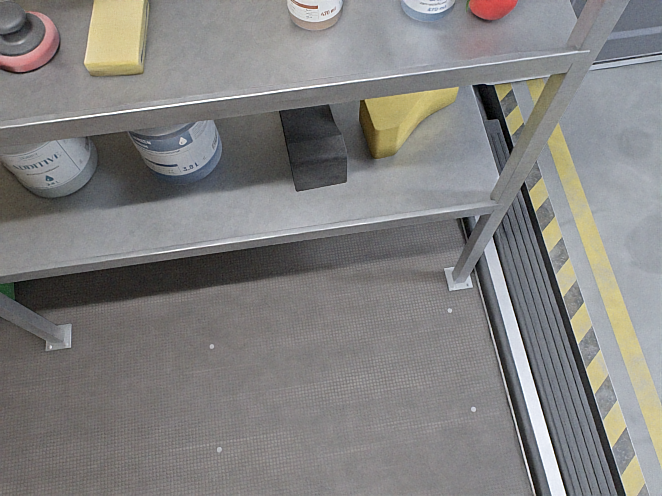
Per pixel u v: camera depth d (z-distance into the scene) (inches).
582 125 65.13
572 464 51.42
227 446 52.25
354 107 46.49
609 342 55.48
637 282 57.80
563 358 55.10
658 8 59.51
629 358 54.84
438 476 51.03
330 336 56.07
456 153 44.69
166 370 55.00
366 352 55.41
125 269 59.07
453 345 55.56
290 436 52.51
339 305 57.28
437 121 45.86
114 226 42.64
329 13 28.39
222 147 45.19
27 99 27.88
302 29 29.35
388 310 57.01
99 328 56.69
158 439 52.56
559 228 60.14
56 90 28.06
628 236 59.76
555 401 53.49
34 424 53.22
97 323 56.89
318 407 53.48
